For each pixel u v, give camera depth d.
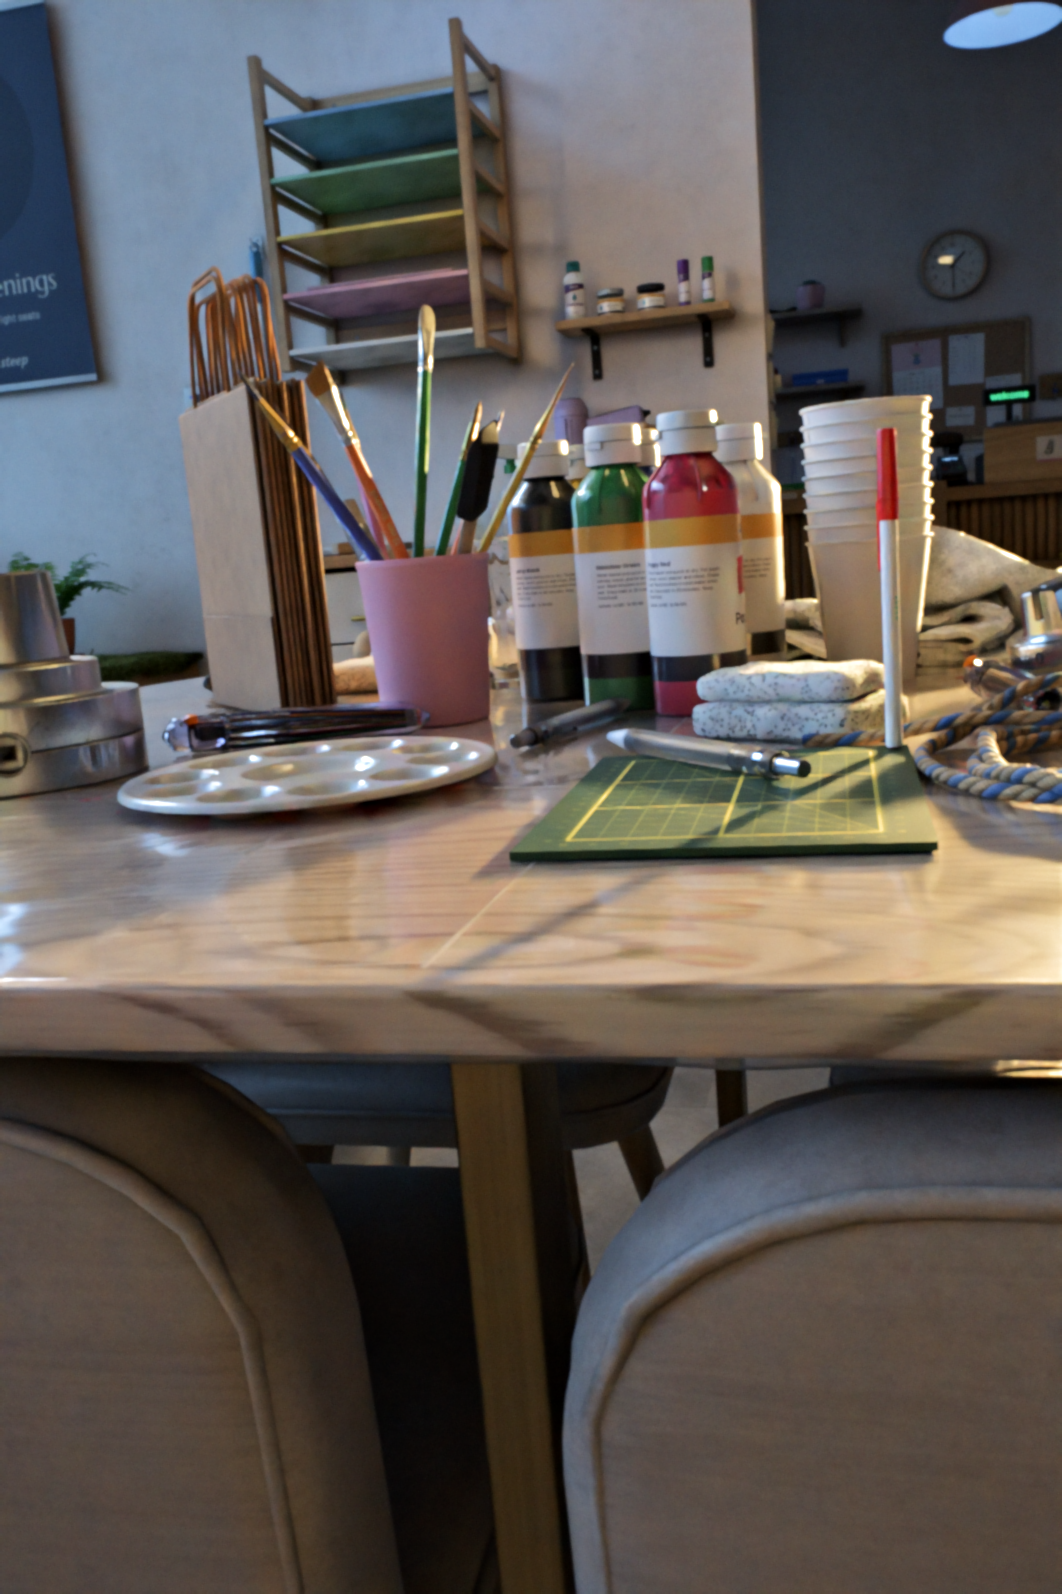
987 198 5.733
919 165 5.770
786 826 0.431
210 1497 0.373
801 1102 0.332
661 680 0.734
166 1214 0.352
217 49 2.930
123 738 0.678
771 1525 0.303
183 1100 0.380
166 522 3.192
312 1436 0.375
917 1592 0.298
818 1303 0.287
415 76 2.841
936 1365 0.283
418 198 2.862
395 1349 0.650
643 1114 1.006
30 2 2.981
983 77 5.643
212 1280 0.354
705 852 0.412
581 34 2.744
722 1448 0.301
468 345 2.785
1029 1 3.928
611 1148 1.892
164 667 3.051
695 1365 0.297
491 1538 0.564
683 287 2.722
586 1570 0.327
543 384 2.909
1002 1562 0.291
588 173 2.797
